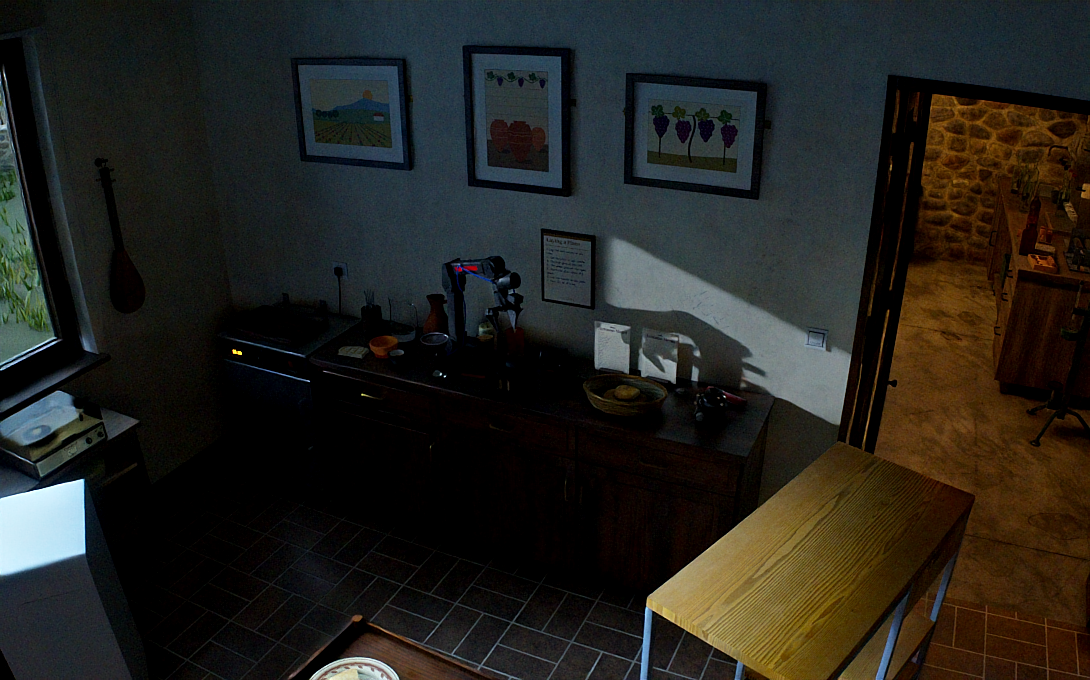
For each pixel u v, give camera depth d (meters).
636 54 2.994
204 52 3.844
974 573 3.570
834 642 1.958
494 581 3.624
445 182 3.565
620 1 2.935
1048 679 2.966
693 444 2.984
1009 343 4.901
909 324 6.056
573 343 3.621
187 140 3.939
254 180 4.030
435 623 3.386
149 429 4.048
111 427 3.395
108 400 3.779
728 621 2.040
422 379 3.445
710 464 2.991
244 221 4.171
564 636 3.320
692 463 3.022
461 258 3.690
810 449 3.341
